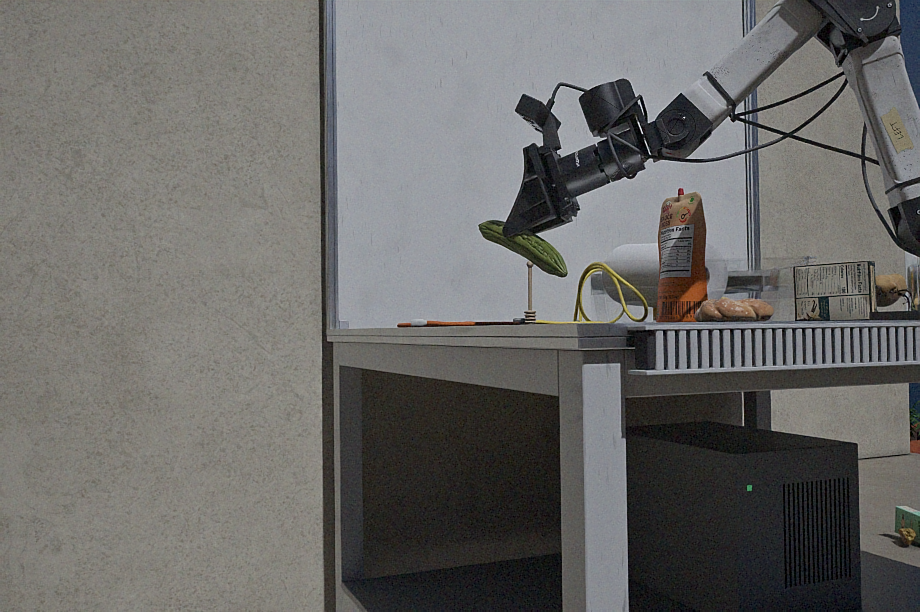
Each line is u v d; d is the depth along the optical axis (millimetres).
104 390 1505
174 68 1567
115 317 1515
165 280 1551
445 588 1520
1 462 1437
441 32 1746
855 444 1390
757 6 2143
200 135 1583
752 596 1298
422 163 1724
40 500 1459
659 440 1475
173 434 1550
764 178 2138
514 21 1811
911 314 919
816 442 1408
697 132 1031
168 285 1553
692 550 1391
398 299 1692
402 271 1698
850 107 4403
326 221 1625
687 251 1196
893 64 979
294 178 1653
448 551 1764
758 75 1024
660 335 728
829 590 1360
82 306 1494
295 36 1661
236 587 1589
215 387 1582
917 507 3214
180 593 1548
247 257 1612
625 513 757
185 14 1577
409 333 1156
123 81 1531
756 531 1305
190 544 1557
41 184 1472
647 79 1944
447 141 1746
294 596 1632
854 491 1387
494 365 919
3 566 1434
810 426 4235
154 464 1536
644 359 732
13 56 1460
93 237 1504
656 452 1483
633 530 1551
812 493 1351
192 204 1574
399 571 1719
